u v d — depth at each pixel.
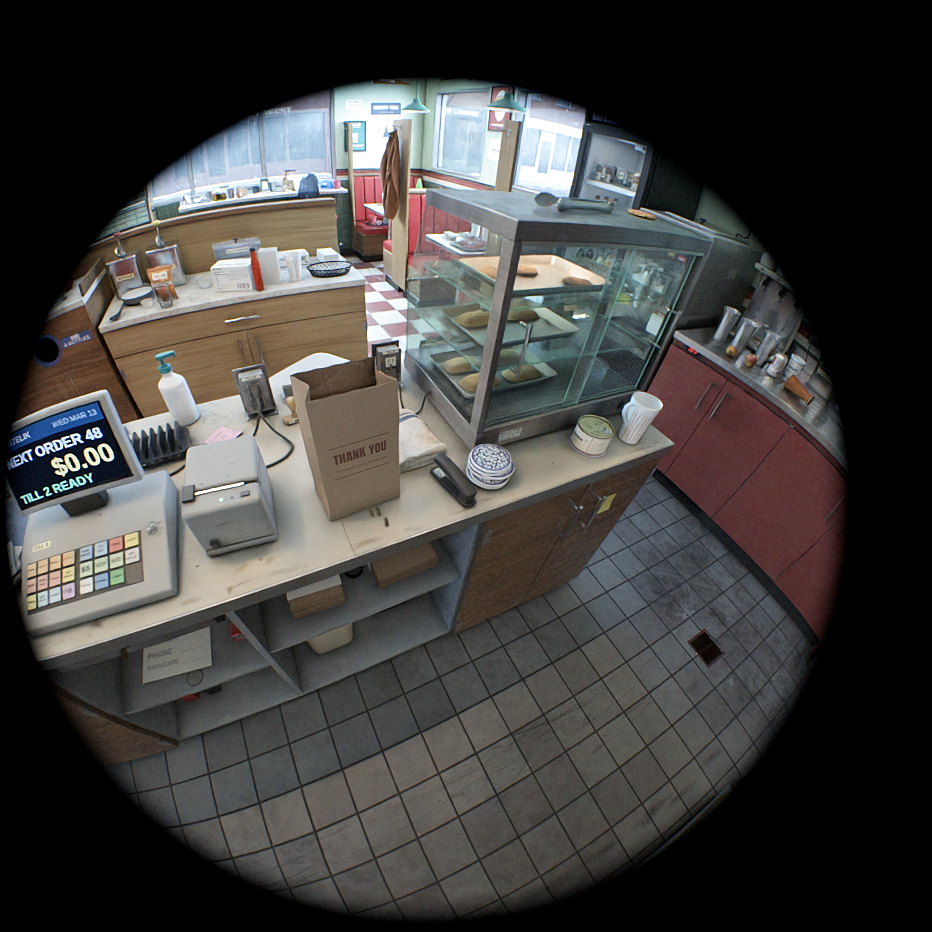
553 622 1.644
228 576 0.699
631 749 1.298
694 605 1.728
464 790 1.201
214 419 1.015
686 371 1.850
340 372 0.683
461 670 1.484
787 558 1.596
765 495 1.640
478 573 1.124
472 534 0.992
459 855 1.064
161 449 0.859
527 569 1.300
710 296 1.783
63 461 0.609
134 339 1.602
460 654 1.528
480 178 3.745
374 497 0.822
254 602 0.706
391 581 1.112
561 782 1.224
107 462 0.649
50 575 0.600
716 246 1.524
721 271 1.671
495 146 3.351
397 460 0.775
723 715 1.373
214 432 0.978
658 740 1.318
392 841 1.084
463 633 1.588
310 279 1.870
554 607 1.694
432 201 0.759
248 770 1.188
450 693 1.422
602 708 1.402
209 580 0.690
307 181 4.062
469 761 1.265
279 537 0.767
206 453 0.720
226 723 1.201
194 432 0.974
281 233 2.001
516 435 0.977
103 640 0.590
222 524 0.665
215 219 1.793
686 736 1.324
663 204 1.870
